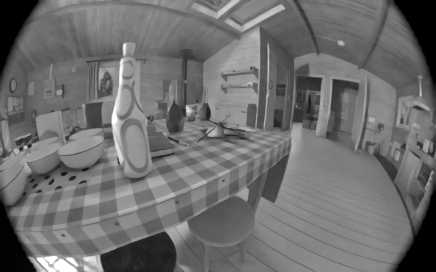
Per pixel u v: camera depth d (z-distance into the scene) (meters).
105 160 0.290
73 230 0.081
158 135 0.475
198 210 0.249
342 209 0.782
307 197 1.078
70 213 0.099
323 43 2.142
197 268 0.512
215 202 0.282
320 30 1.657
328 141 3.014
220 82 3.230
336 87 4.696
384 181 0.849
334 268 0.303
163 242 0.336
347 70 2.288
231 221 0.454
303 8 1.245
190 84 3.528
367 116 2.085
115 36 1.495
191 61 3.365
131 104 0.209
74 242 0.075
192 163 0.322
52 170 0.164
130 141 0.215
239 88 2.811
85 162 0.213
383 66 0.953
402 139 0.845
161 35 1.985
